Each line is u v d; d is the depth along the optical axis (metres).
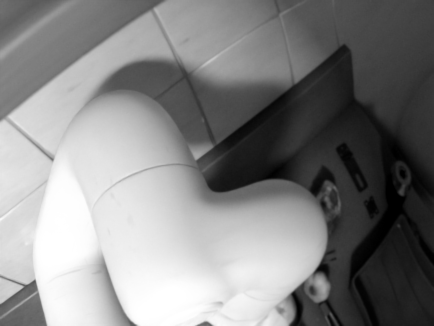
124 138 0.274
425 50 0.617
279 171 0.641
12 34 0.107
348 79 0.517
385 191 0.523
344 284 0.540
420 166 0.988
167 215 0.247
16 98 0.121
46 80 0.120
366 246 0.531
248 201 0.254
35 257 0.468
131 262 0.252
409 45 0.564
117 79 0.376
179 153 0.271
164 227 0.245
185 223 0.244
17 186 0.435
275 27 0.390
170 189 0.254
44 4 0.105
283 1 0.354
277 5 0.360
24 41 0.106
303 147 0.624
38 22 0.104
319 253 0.258
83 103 0.383
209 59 0.403
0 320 0.618
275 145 0.572
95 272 0.447
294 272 0.254
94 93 0.379
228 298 0.254
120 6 0.108
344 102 0.572
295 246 0.246
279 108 0.506
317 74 0.485
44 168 0.431
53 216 0.404
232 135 0.530
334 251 0.562
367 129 0.562
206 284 0.235
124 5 0.108
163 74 0.394
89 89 0.372
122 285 0.259
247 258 0.241
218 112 0.480
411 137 0.958
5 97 0.119
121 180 0.268
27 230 0.503
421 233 0.454
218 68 0.417
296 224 0.249
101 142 0.281
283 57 0.441
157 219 0.248
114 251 0.264
